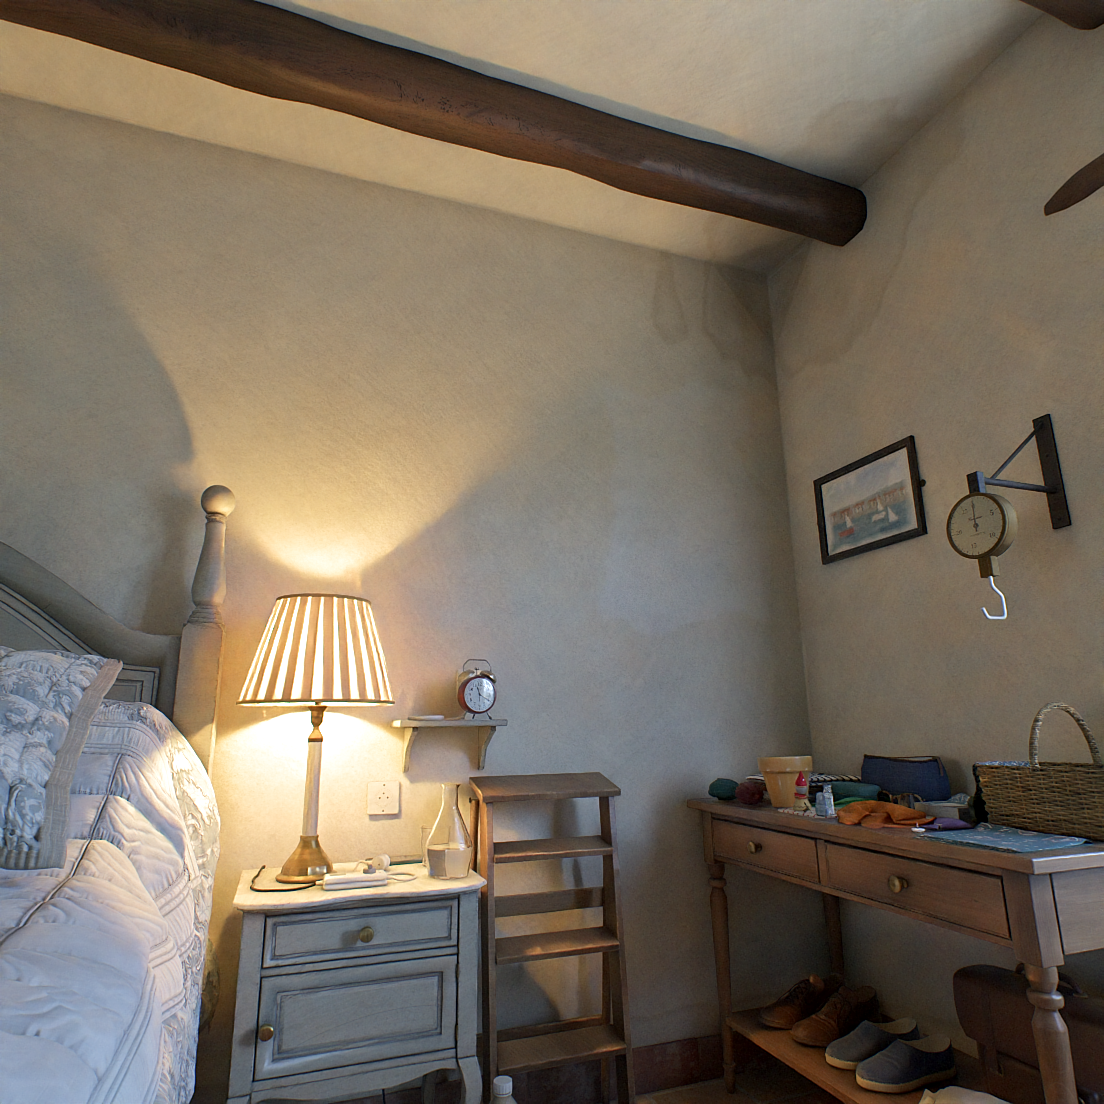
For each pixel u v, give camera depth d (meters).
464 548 2.140
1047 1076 1.149
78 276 1.939
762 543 2.525
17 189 1.937
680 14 1.792
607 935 1.833
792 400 2.637
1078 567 1.631
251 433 2.002
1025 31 1.846
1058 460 1.689
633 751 2.177
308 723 1.880
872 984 2.099
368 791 1.885
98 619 1.678
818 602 2.430
